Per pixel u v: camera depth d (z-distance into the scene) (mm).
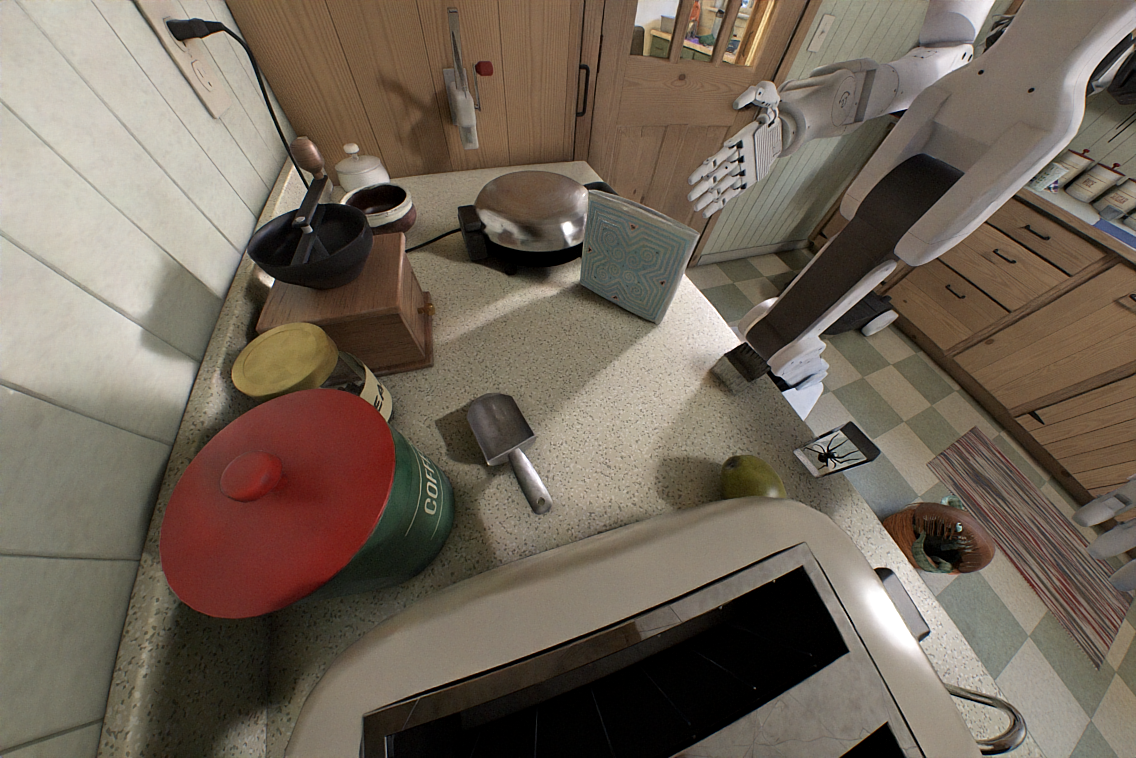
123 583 154
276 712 195
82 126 181
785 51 1091
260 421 174
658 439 348
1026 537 1157
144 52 238
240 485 131
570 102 648
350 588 170
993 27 1012
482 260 503
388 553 178
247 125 384
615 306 465
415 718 85
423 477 218
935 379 1660
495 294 459
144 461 185
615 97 1057
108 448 166
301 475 158
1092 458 1167
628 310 457
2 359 126
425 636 98
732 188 421
